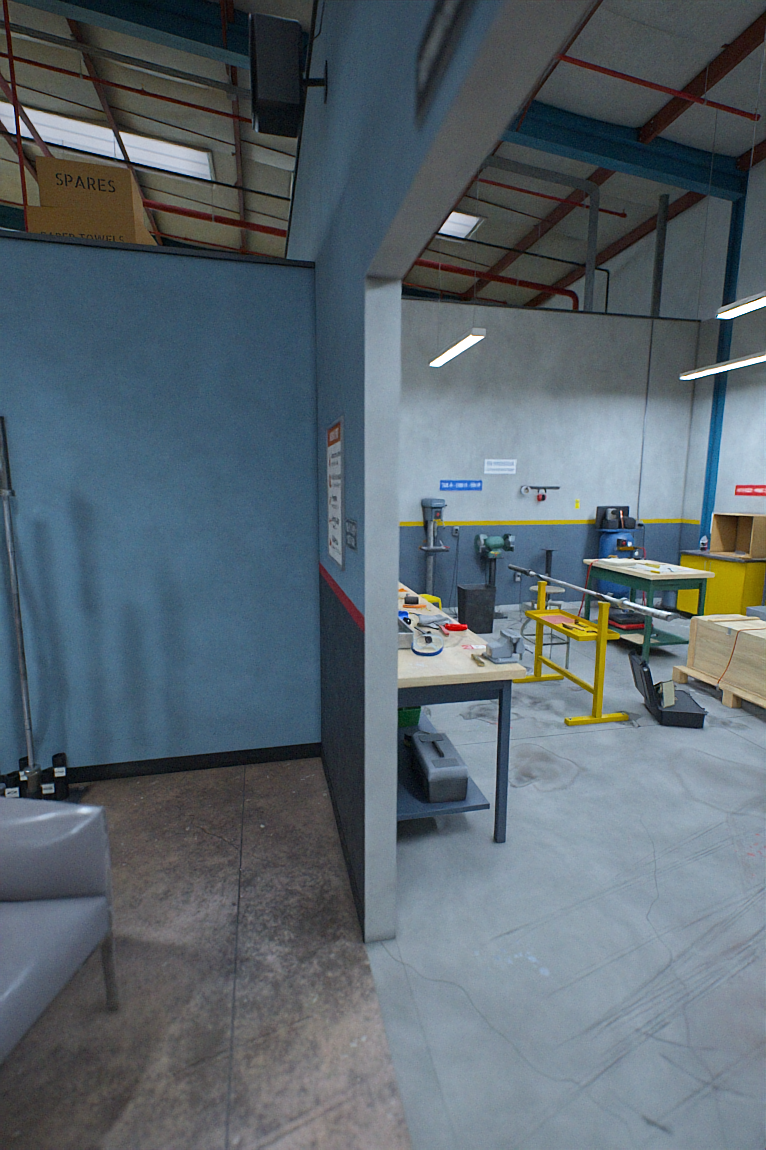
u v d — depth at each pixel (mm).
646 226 8541
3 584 3007
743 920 2255
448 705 4406
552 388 7358
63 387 2931
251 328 3093
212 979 1969
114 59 6068
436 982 1960
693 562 7192
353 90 1853
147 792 3149
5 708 3103
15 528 2979
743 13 5027
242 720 3415
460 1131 1518
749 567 6453
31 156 8548
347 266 2070
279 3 5368
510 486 7433
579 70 5775
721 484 7408
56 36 5852
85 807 1753
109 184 3278
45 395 2918
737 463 7156
